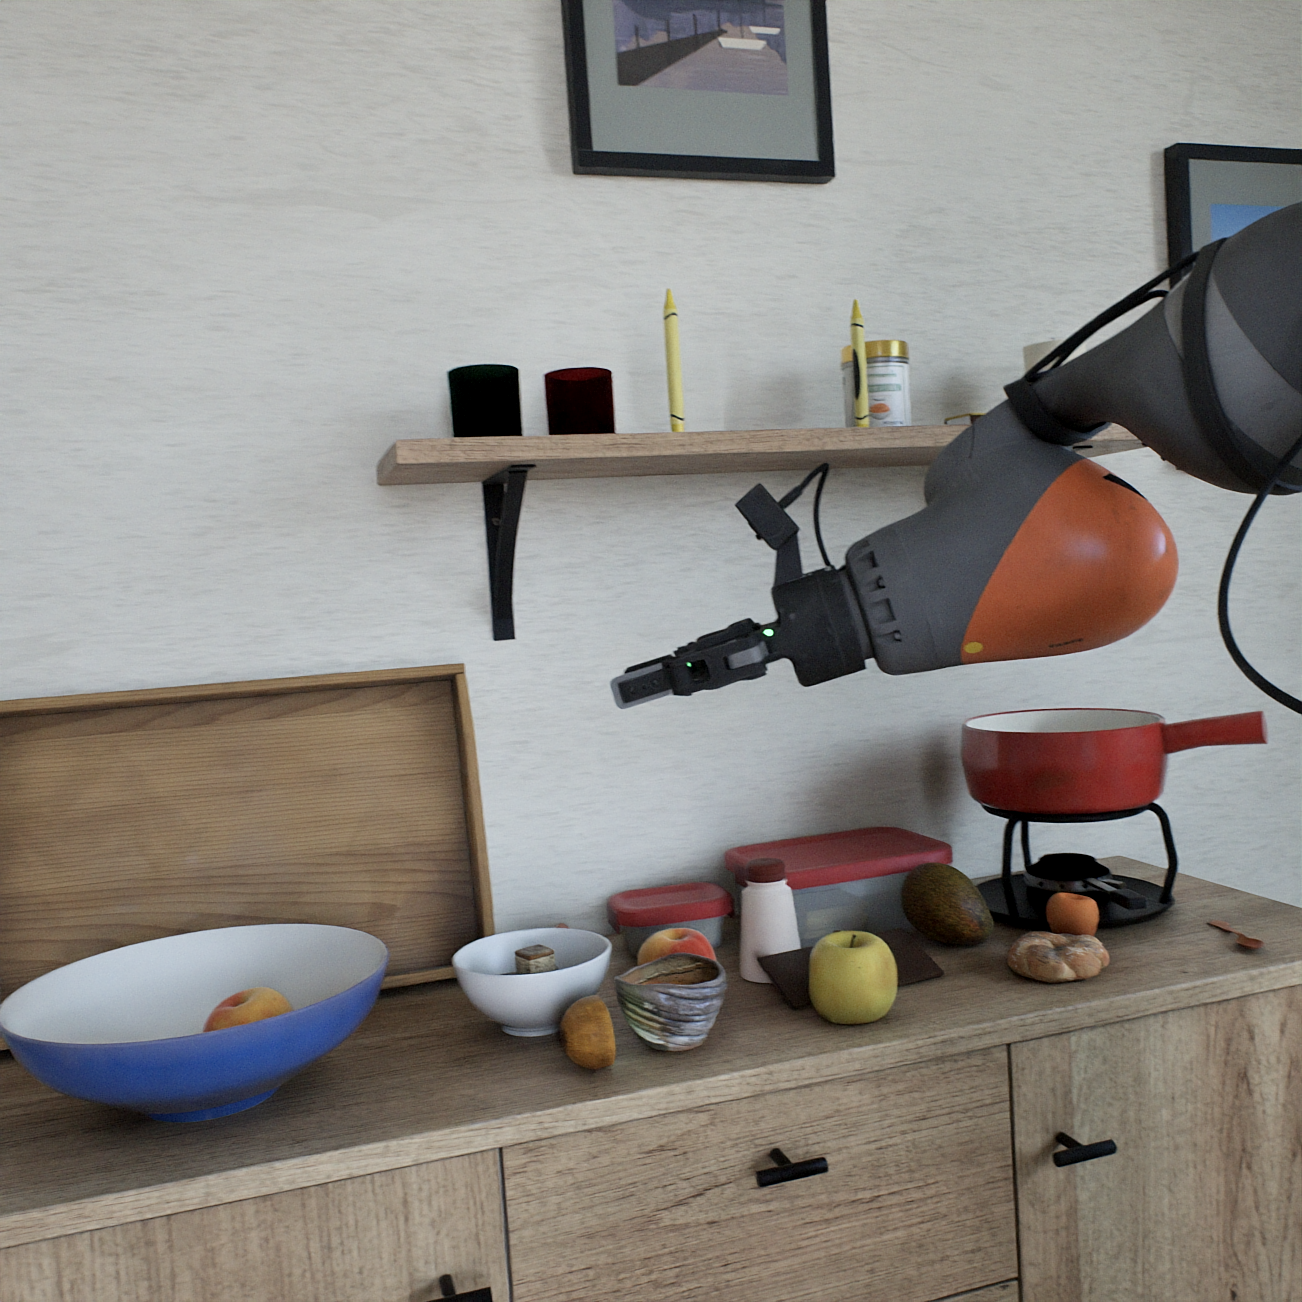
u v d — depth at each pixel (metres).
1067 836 1.539
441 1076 0.979
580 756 1.343
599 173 1.315
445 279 1.279
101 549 1.189
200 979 1.084
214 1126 0.912
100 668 1.193
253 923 1.188
